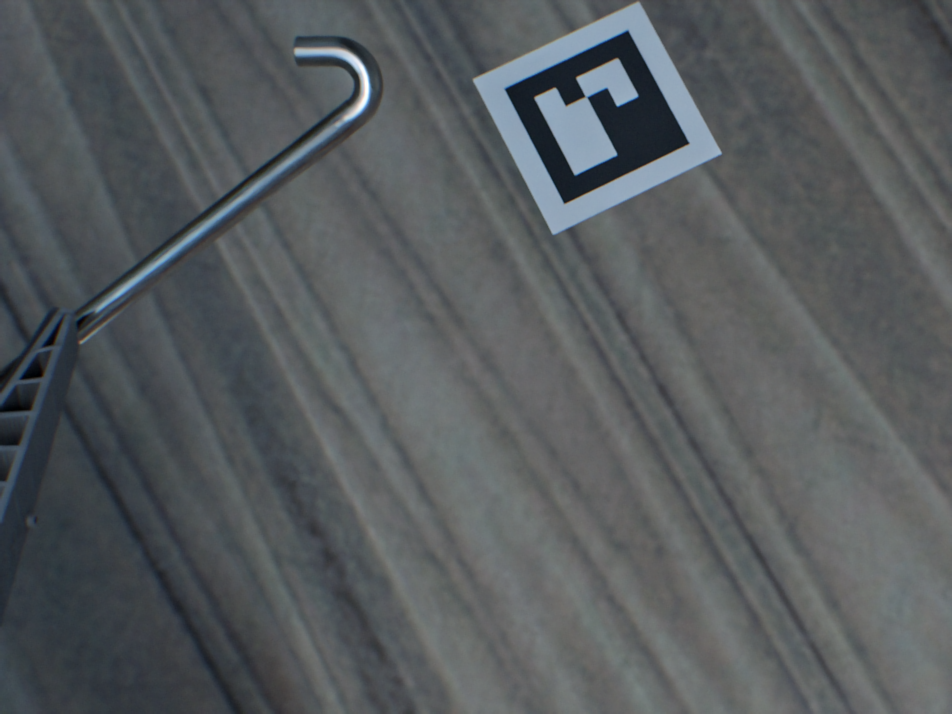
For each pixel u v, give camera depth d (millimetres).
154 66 656
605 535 616
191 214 643
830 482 620
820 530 616
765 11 661
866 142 649
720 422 625
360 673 606
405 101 653
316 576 613
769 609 610
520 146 649
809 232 641
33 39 659
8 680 605
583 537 616
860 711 602
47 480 621
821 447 623
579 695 604
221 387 629
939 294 636
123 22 660
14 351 632
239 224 642
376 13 661
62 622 610
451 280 637
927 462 622
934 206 643
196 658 607
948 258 639
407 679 605
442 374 629
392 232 642
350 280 637
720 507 618
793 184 645
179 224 642
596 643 608
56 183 646
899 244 640
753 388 628
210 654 607
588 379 629
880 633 608
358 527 617
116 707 603
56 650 608
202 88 654
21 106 653
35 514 426
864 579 613
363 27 660
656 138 649
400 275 638
